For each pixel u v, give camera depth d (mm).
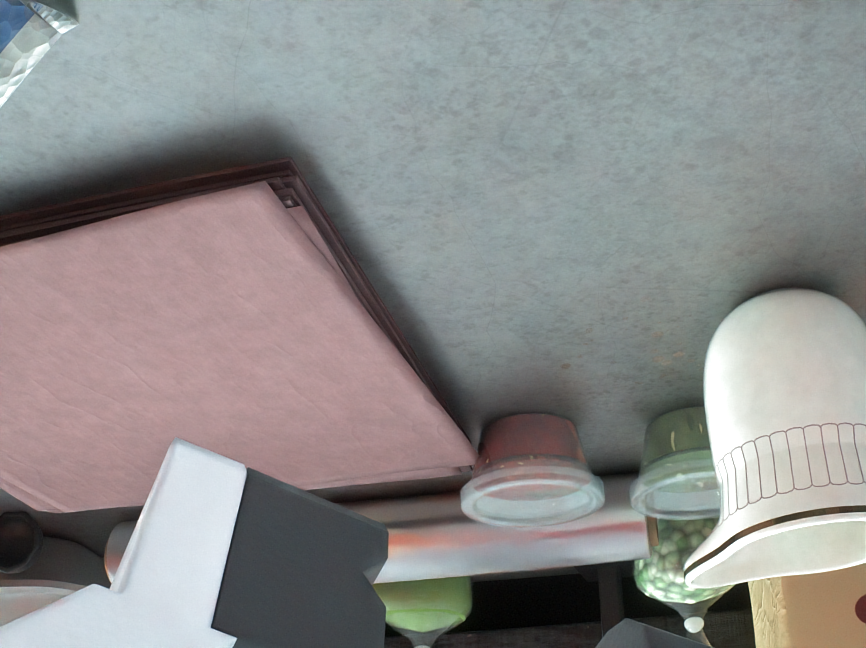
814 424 351
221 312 370
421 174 328
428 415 449
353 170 325
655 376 455
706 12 268
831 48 279
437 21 271
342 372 412
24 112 295
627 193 339
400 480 516
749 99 299
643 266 377
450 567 551
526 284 387
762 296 386
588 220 352
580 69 287
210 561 58
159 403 433
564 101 299
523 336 421
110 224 320
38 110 295
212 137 309
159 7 262
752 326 376
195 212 317
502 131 311
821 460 346
